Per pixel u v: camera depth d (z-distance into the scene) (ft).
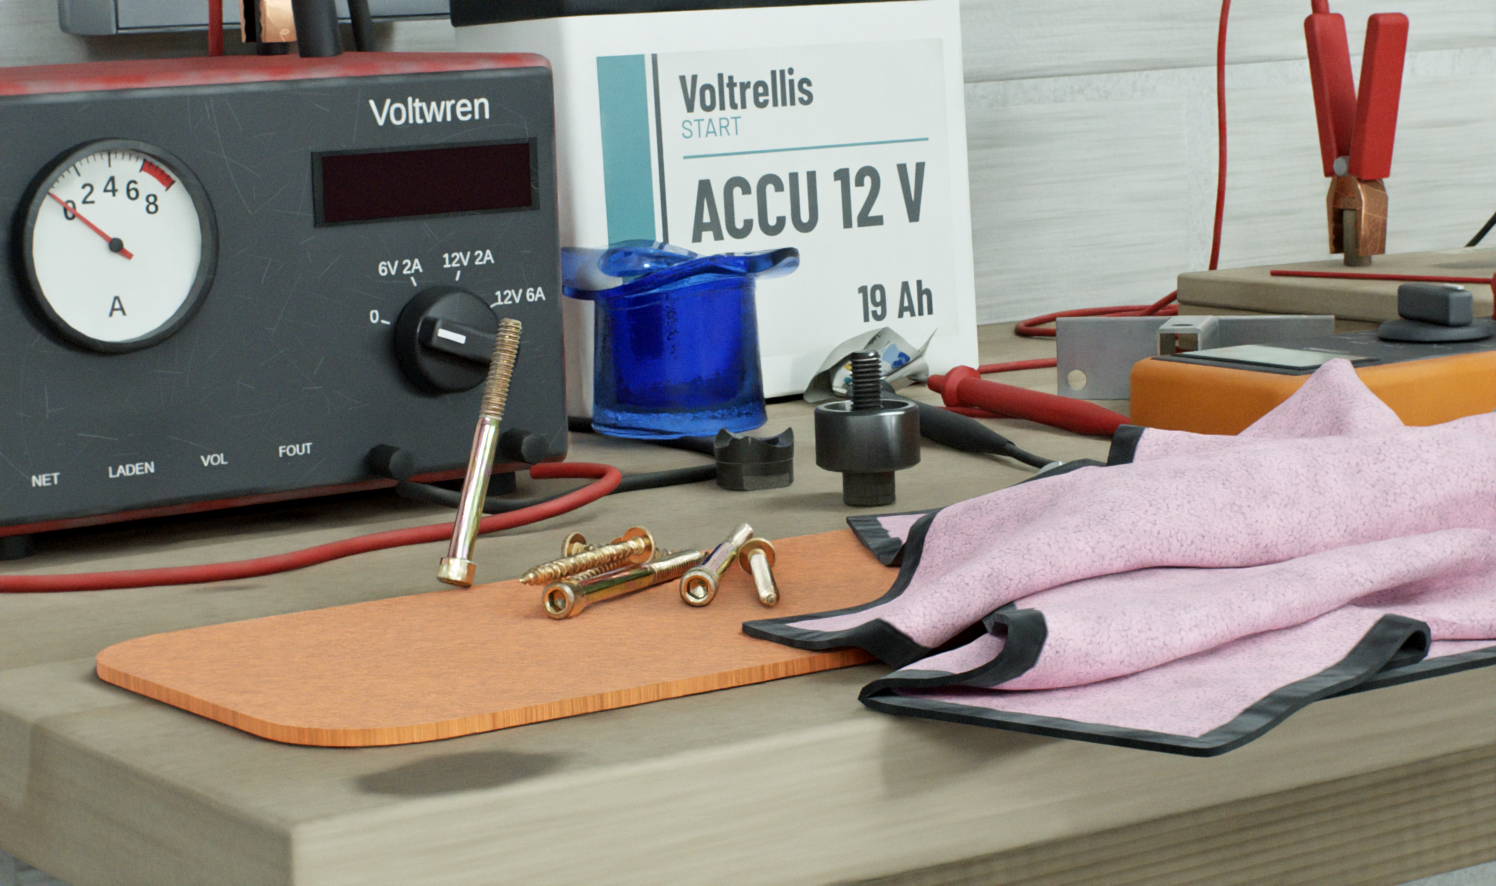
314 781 2.307
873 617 2.652
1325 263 4.571
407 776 2.313
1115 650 2.435
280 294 3.312
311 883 2.199
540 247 3.469
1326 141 4.519
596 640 2.683
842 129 4.199
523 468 3.506
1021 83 5.030
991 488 3.464
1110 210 5.141
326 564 3.156
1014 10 5.002
